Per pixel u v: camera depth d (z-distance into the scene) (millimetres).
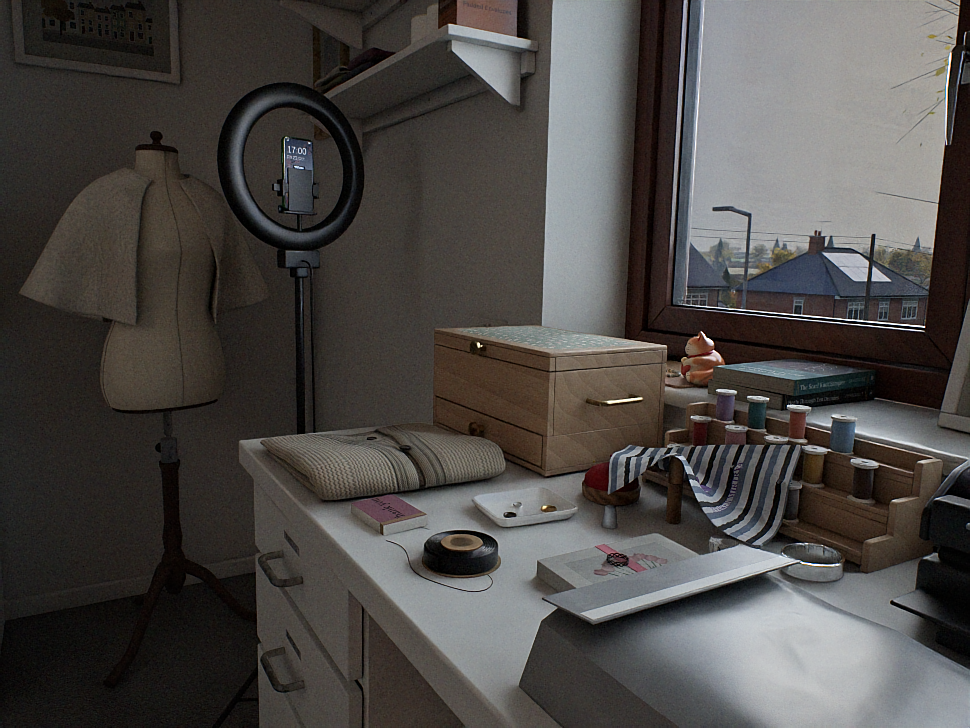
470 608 632
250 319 2634
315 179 2648
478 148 1631
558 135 1412
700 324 1389
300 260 1556
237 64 2498
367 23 2093
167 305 2048
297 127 2627
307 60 2613
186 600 2517
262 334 2663
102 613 2415
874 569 725
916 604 584
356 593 719
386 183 2089
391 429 1145
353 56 2259
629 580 550
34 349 2309
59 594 2426
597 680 463
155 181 2023
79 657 2152
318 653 914
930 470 750
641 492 957
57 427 2371
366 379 2308
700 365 1150
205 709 1921
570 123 1422
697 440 978
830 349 1157
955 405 883
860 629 493
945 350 1007
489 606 637
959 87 937
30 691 1983
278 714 1119
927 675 445
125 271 1945
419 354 1956
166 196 2036
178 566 2220
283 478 984
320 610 897
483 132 1608
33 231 2266
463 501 907
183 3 2390
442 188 1791
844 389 1037
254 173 2574
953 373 891
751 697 415
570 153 1432
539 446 1013
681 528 832
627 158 1505
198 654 2182
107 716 1884
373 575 693
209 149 2489
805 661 455
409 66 1547
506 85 1419
